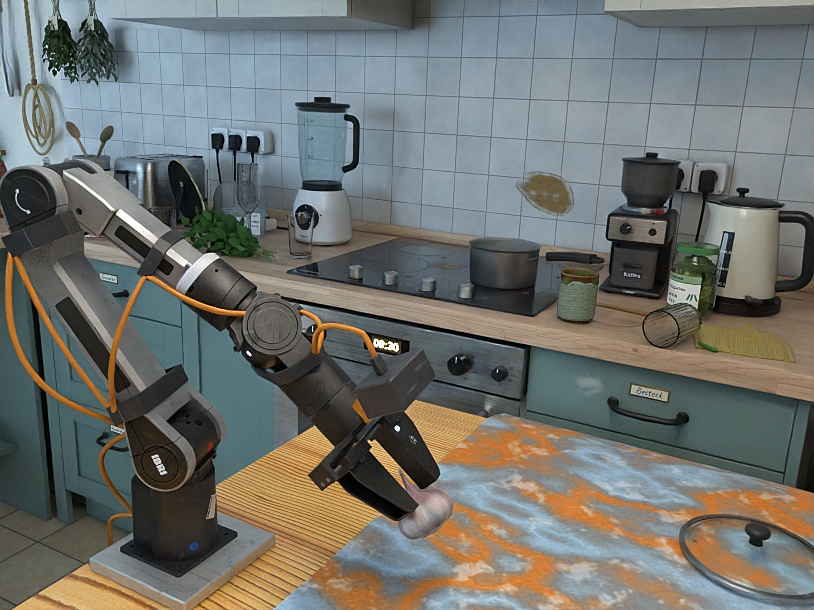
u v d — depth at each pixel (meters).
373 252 1.901
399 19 1.942
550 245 1.952
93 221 0.712
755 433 1.235
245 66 2.305
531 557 0.846
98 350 0.749
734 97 1.673
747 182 1.696
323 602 0.758
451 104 2.002
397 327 1.505
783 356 1.238
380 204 2.177
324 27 2.059
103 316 0.754
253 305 0.712
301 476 1.008
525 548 0.862
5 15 2.791
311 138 1.917
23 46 2.782
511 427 1.172
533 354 1.397
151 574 0.774
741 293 1.471
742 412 1.237
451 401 1.481
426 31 1.992
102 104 2.640
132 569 0.781
